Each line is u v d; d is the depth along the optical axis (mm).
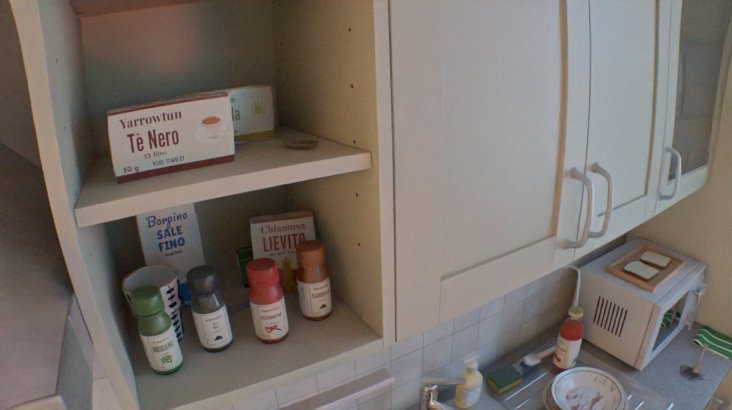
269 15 643
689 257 1300
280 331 525
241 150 512
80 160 409
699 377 1057
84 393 258
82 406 241
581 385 1120
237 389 445
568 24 564
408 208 497
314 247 552
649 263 1268
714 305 1256
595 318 1278
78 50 457
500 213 598
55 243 380
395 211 490
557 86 595
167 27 566
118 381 368
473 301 609
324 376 940
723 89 1086
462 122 514
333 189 571
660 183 904
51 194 296
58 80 311
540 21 541
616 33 656
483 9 484
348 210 545
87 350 315
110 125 370
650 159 843
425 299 555
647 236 1496
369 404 1045
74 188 346
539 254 668
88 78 524
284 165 422
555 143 626
